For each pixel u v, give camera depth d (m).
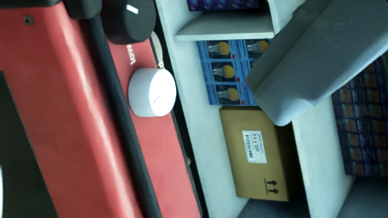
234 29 2.096
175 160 0.438
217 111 2.387
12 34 0.364
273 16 1.995
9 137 0.400
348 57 0.105
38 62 0.365
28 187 0.412
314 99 0.116
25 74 0.373
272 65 0.119
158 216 0.399
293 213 2.445
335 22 0.103
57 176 0.399
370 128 2.352
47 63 0.363
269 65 0.120
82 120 0.372
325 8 0.105
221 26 2.147
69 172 0.393
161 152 0.424
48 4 0.345
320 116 2.271
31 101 0.381
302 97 0.117
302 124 2.133
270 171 2.392
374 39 0.100
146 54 0.413
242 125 2.375
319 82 0.112
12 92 0.383
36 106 0.381
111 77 0.365
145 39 0.385
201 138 2.287
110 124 0.381
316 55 0.109
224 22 2.178
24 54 0.367
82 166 0.387
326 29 0.105
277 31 2.009
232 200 2.465
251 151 2.396
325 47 0.107
